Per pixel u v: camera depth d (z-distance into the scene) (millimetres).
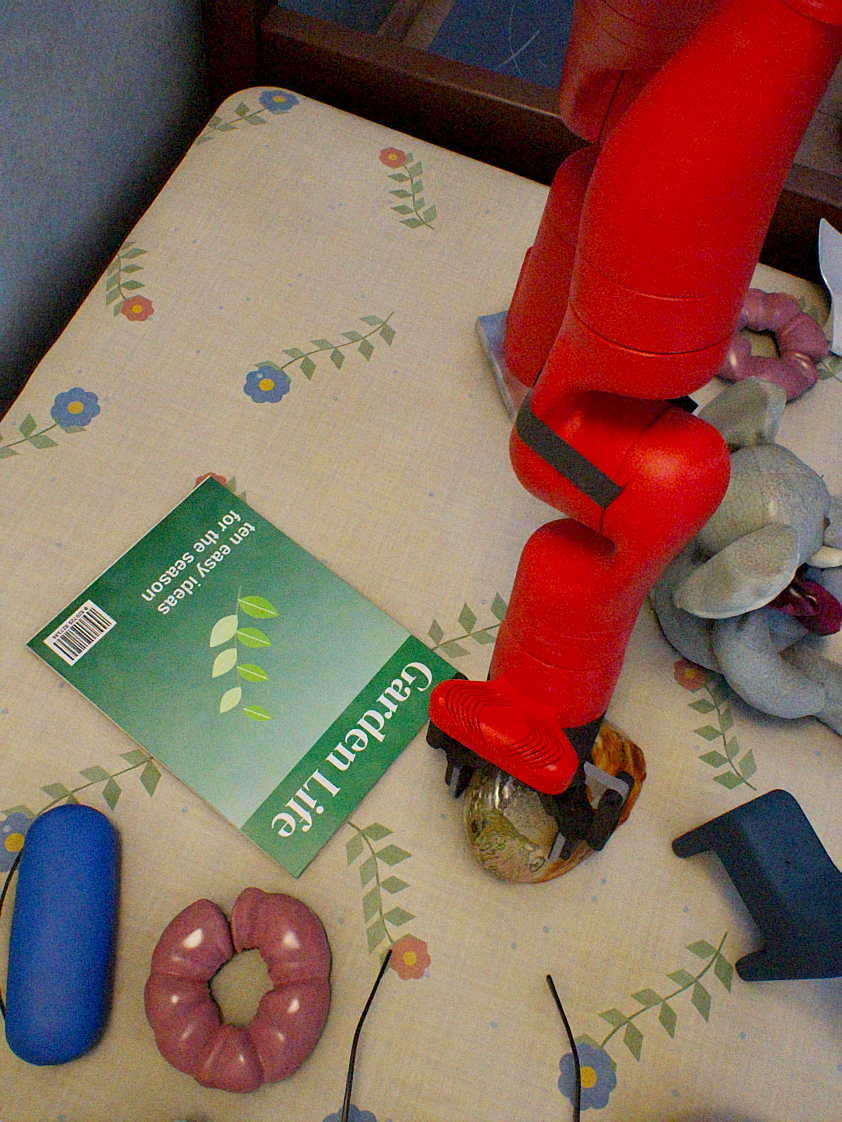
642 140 344
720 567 652
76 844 657
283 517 821
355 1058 659
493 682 572
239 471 834
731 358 914
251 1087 622
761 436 704
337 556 812
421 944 694
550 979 685
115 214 1054
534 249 788
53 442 827
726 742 786
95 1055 642
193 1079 642
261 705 747
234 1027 641
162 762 720
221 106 1035
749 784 774
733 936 721
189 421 852
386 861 715
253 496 828
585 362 414
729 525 674
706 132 327
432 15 1897
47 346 1019
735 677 735
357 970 682
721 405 752
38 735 724
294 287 926
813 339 932
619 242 365
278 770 728
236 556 796
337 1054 659
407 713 758
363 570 810
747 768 779
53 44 837
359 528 826
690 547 784
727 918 727
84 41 879
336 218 969
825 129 1895
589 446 456
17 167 853
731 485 678
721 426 738
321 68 1058
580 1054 675
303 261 939
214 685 749
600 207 367
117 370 863
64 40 850
